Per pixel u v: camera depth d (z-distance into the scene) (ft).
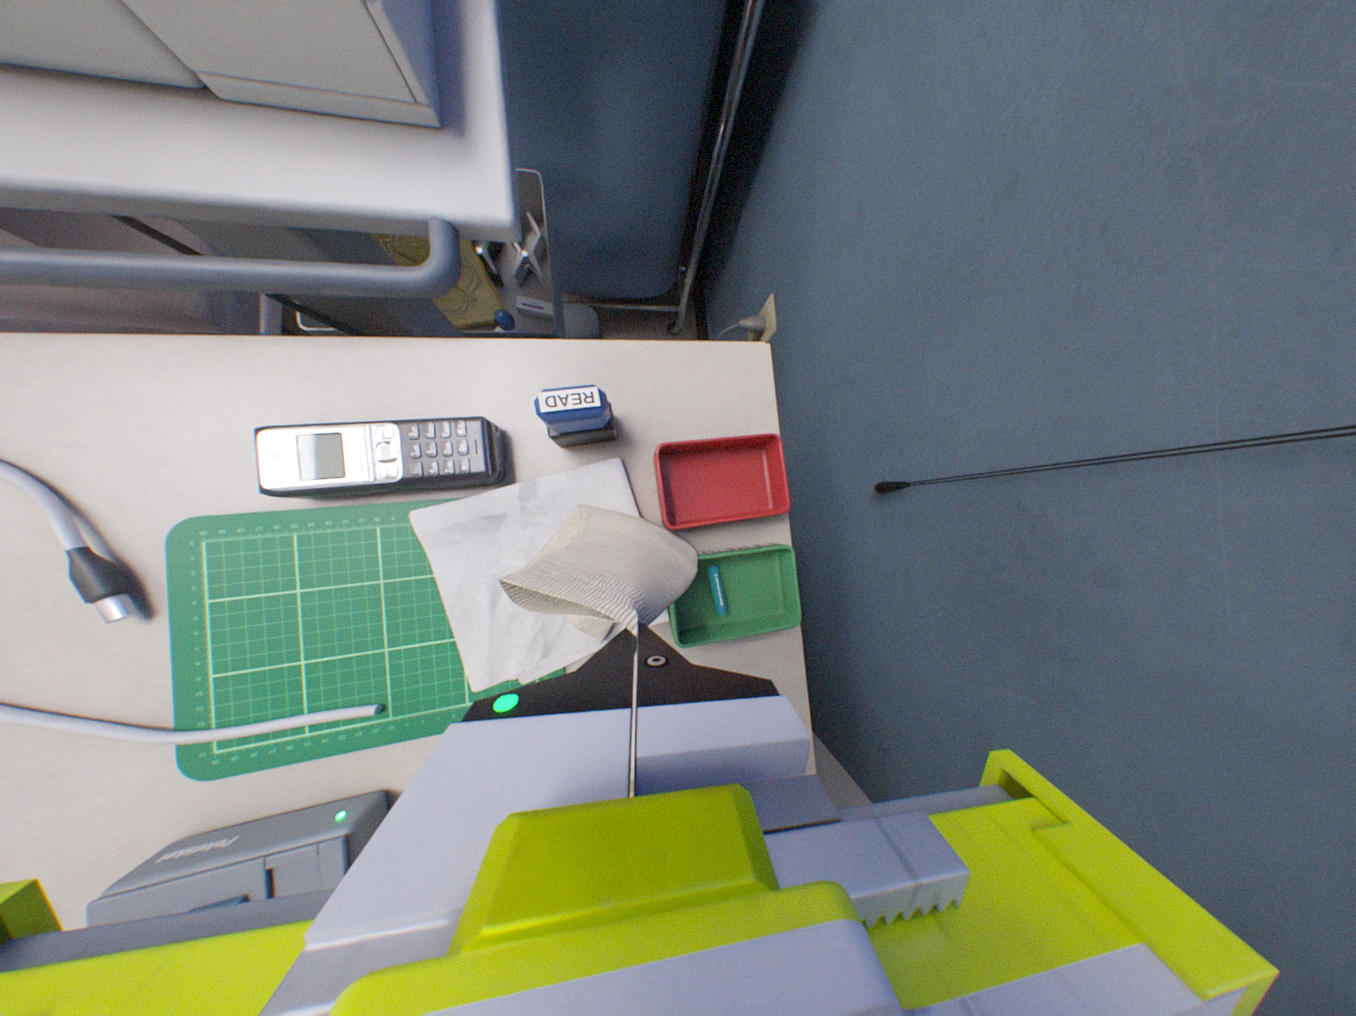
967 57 0.762
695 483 0.857
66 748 0.598
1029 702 0.764
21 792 0.584
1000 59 0.701
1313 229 0.408
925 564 1.004
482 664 0.728
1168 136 0.505
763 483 0.898
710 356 0.892
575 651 0.770
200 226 0.678
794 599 0.821
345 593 0.688
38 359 0.613
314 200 0.606
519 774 0.171
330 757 0.679
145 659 0.626
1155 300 0.532
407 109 0.616
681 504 0.847
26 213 1.355
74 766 0.600
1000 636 0.812
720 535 0.876
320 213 0.620
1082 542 0.647
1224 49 0.454
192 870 0.552
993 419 0.781
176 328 1.970
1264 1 0.424
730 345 0.905
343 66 0.553
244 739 0.643
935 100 0.843
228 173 0.579
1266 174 0.433
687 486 0.853
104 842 0.604
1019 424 0.731
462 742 0.187
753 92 1.788
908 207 0.946
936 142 0.850
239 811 0.645
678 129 1.661
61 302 1.723
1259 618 0.469
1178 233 0.504
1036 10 0.638
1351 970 0.429
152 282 0.571
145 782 0.619
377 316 1.000
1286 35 0.413
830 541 1.483
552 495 0.762
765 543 0.872
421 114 0.625
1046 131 0.641
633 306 2.884
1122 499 0.588
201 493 0.654
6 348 0.604
